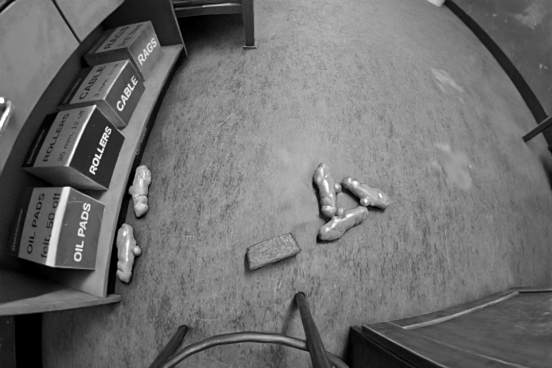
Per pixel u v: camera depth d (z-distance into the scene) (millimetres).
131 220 479
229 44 762
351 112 647
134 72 481
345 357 389
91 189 423
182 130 587
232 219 498
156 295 418
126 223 475
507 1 761
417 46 894
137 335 376
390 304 437
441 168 592
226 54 733
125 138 485
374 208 528
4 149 139
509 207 557
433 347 201
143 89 543
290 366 379
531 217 547
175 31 597
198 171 540
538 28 606
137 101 525
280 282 451
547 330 122
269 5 936
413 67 798
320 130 610
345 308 433
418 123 657
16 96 143
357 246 489
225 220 496
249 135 589
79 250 318
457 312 323
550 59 601
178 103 627
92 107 352
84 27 224
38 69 166
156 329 388
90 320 370
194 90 651
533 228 529
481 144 658
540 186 616
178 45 646
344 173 561
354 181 517
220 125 598
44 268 338
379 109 664
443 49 937
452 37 1057
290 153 574
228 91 652
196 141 574
